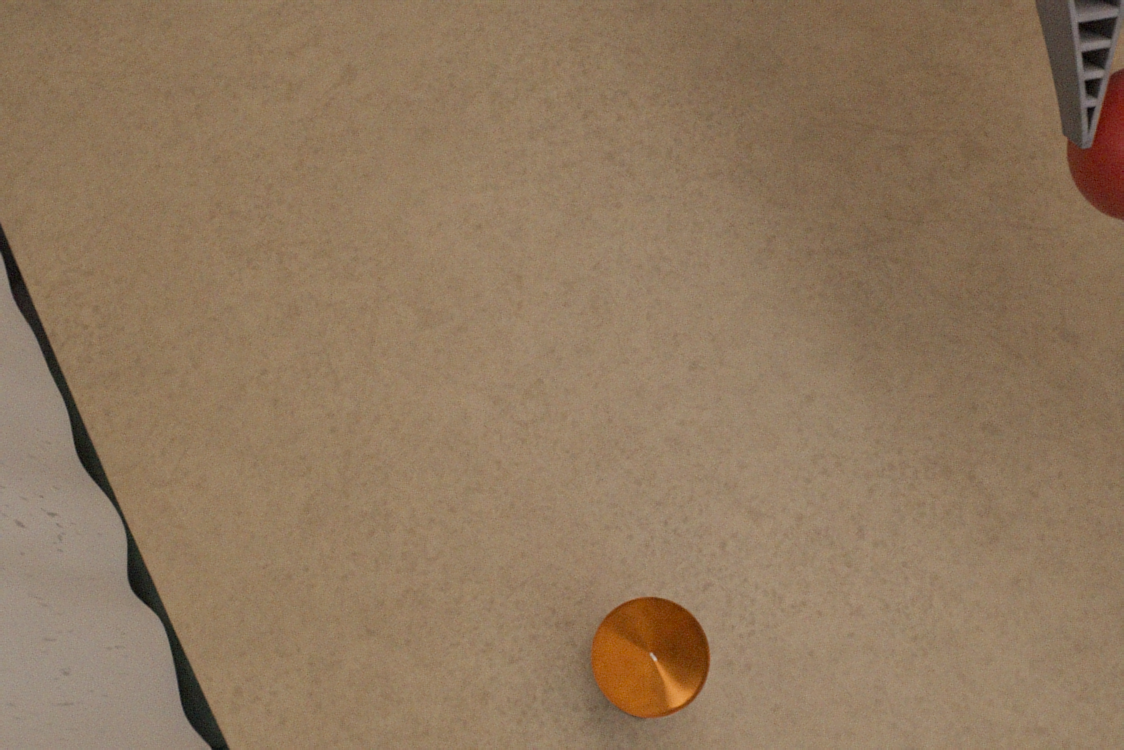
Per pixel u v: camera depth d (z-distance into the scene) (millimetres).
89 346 788
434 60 858
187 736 663
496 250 793
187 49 880
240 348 779
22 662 513
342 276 794
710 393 743
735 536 707
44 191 840
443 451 741
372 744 675
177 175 836
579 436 738
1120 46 822
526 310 774
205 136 847
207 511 737
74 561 652
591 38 855
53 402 752
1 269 809
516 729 673
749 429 732
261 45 876
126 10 900
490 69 851
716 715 668
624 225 793
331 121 844
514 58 853
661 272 778
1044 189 782
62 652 556
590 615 695
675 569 702
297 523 729
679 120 822
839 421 730
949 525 700
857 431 726
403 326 776
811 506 710
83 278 809
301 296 790
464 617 700
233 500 738
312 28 878
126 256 813
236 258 806
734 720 666
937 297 757
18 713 491
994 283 758
